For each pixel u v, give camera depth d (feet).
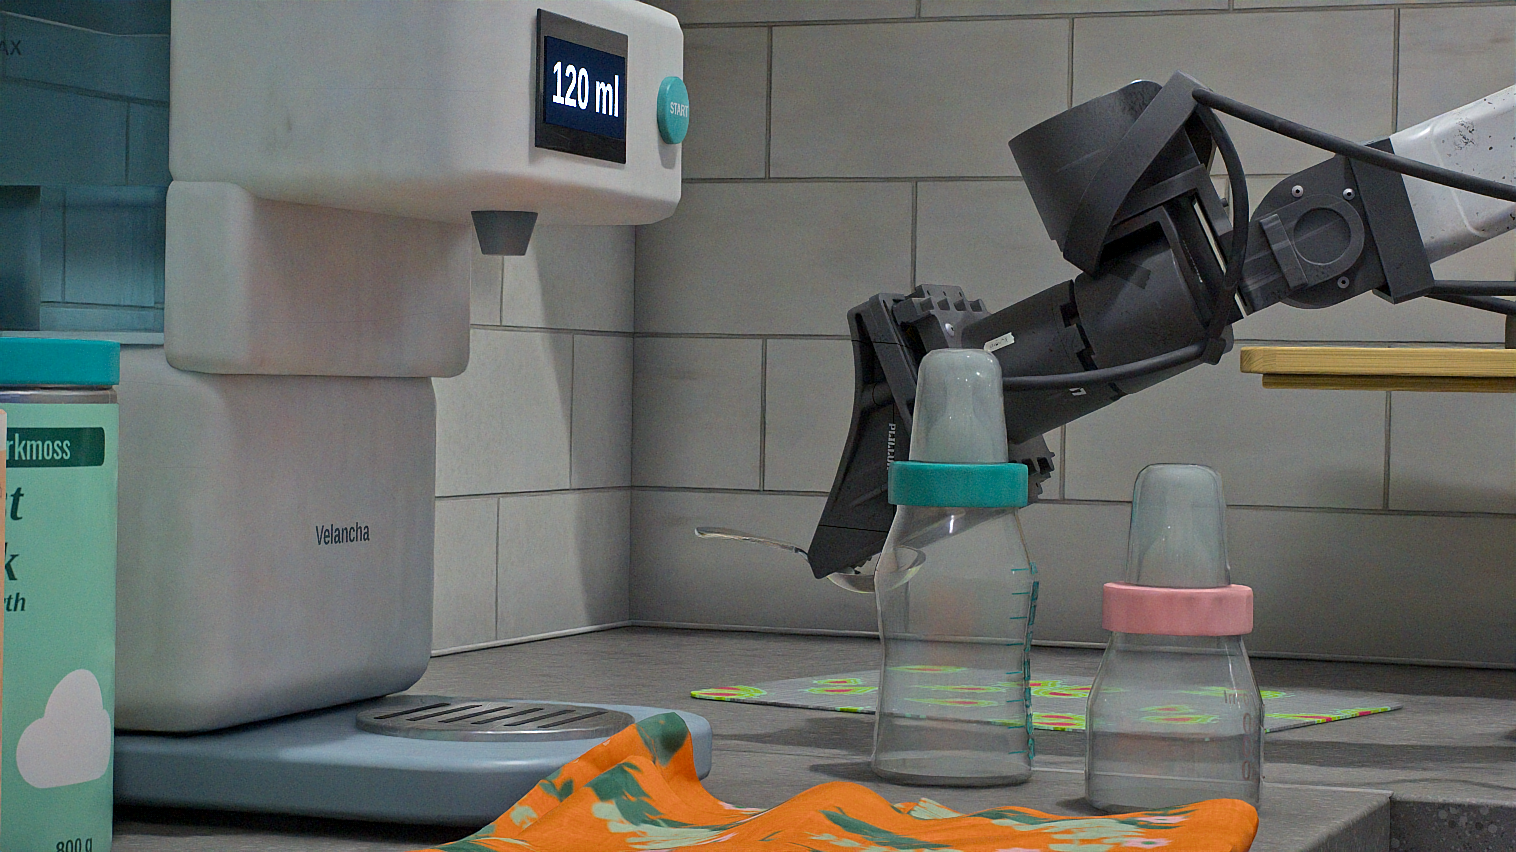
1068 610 6.420
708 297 6.707
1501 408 6.097
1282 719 5.024
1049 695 5.344
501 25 3.556
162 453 3.657
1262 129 6.265
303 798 3.603
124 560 3.674
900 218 6.546
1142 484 6.361
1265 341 6.266
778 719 4.948
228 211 3.629
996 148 6.468
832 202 6.602
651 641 6.385
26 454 3.128
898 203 6.548
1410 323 6.160
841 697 5.244
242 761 3.628
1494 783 4.303
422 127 3.548
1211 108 4.349
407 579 4.132
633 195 3.886
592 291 6.575
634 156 3.877
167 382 3.661
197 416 3.655
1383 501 6.182
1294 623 6.249
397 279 4.008
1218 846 3.186
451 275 4.163
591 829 3.437
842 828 3.294
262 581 3.752
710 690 5.323
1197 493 6.319
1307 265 4.310
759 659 6.015
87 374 3.197
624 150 3.834
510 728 3.744
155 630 3.662
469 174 3.550
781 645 6.345
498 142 3.558
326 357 3.828
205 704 3.671
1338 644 6.217
